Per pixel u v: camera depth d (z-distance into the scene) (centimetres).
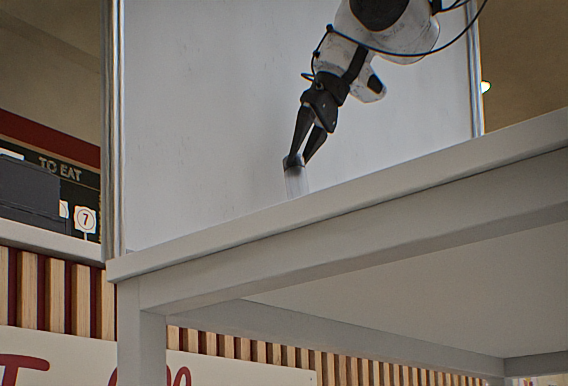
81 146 454.3
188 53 119.4
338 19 125.3
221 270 88.4
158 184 111.5
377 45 123.7
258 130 131.0
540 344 163.5
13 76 424.6
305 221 79.2
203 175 119.5
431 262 96.2
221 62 125.3
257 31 133.5
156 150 111.9
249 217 84.5
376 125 161.6
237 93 126.8
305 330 124.6
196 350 168.9
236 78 127.0
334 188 76.8
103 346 147.6
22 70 429.6
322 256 78.5
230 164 124.1
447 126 187.2
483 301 119.6
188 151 117.3
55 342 139.2
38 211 157.1
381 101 163.8
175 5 118.2
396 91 168.7
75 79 457.9
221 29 126.1
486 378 182.9
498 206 65.8
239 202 124.4
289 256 81.5
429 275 102.6
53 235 140.5
